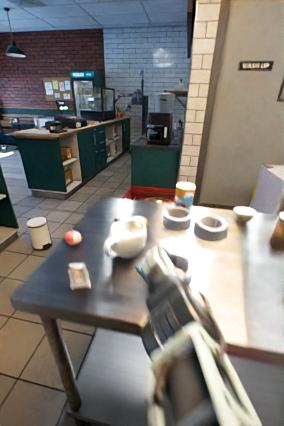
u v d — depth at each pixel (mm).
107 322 448
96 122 4162
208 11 1547
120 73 5410
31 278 533
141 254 630
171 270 379
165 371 195
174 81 5262
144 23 4669
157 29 4854
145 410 819
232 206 2277
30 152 2827
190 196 810
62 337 613
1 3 3791
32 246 2074
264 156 1991
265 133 1902
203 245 677
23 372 1110
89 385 888
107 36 5100
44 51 5511
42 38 5383
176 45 4923
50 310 469
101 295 493
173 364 201
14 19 4592
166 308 260
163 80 5298
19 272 1756
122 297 490
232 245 680
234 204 2264
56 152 2753
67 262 590
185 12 4054
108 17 4391
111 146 4891
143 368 951
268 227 785
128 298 488
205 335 215
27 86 6004
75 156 3257
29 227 1918
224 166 2105
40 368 1129
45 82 5847
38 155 2824
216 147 2038
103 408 822
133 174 2357
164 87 5365
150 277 389
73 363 1156
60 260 597
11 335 1284
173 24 4692
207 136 1935
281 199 1459
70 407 804
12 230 2107
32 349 1215
